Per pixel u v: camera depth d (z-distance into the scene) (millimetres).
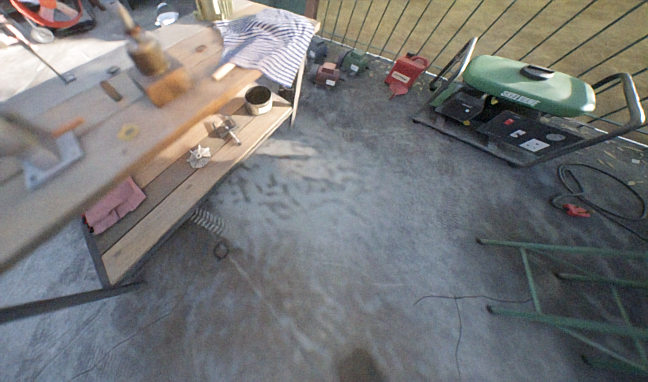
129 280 899
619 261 804
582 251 594
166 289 867
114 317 824
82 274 929
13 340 805
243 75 591
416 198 1018
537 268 810
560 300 749
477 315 742
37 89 634
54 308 522
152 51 457
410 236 916
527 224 908
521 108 1054
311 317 775
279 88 1491
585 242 850
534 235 880
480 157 1127
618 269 789
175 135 486
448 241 893
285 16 751
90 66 697
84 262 960
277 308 800
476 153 1144
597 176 1012
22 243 342
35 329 820
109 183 411
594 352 666
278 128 1381
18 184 417
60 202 384
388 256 876
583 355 661
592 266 801
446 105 1162
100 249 768
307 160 1205
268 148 1283
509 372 655
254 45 661
